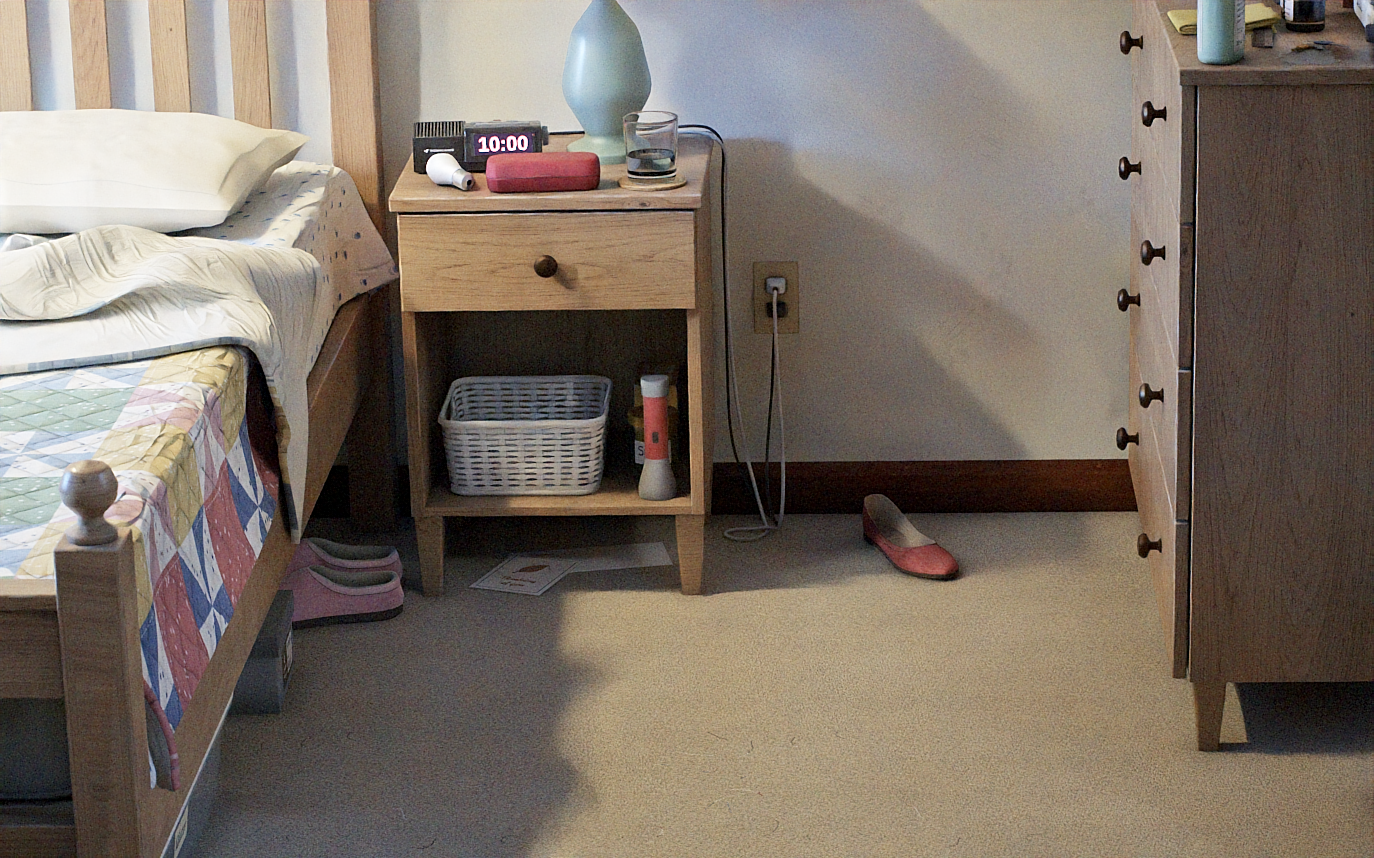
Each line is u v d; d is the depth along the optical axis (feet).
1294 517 16.076
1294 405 15.928
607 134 18.423
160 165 17.314
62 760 13.127
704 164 18.335
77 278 16.066
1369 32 15.616
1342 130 15.566
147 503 13.721
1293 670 16.283
